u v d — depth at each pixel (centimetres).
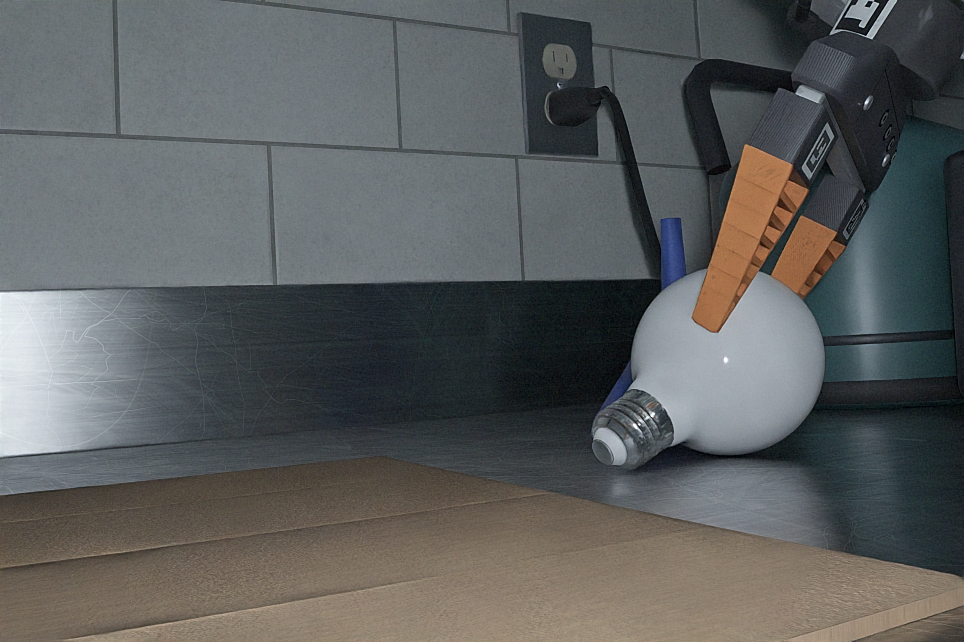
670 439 35.7
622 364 75.2
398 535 24.1
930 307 54.6
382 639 15.4
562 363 72.4
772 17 87.9
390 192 68.2
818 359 36.3
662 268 50.0
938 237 54.7
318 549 22.9
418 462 42.3
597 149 76.5
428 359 67.0
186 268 61.0
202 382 59.4
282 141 64.5
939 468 31.8
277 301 61.9
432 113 70.1
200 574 20.8
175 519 28.2
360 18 67.7
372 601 17.8
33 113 56.9
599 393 74.0
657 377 36.1
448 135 70.7
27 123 56.7
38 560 22.9
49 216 57.1
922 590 16.3
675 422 35.4
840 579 17.4
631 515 25.1
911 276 54.7
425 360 66.9
